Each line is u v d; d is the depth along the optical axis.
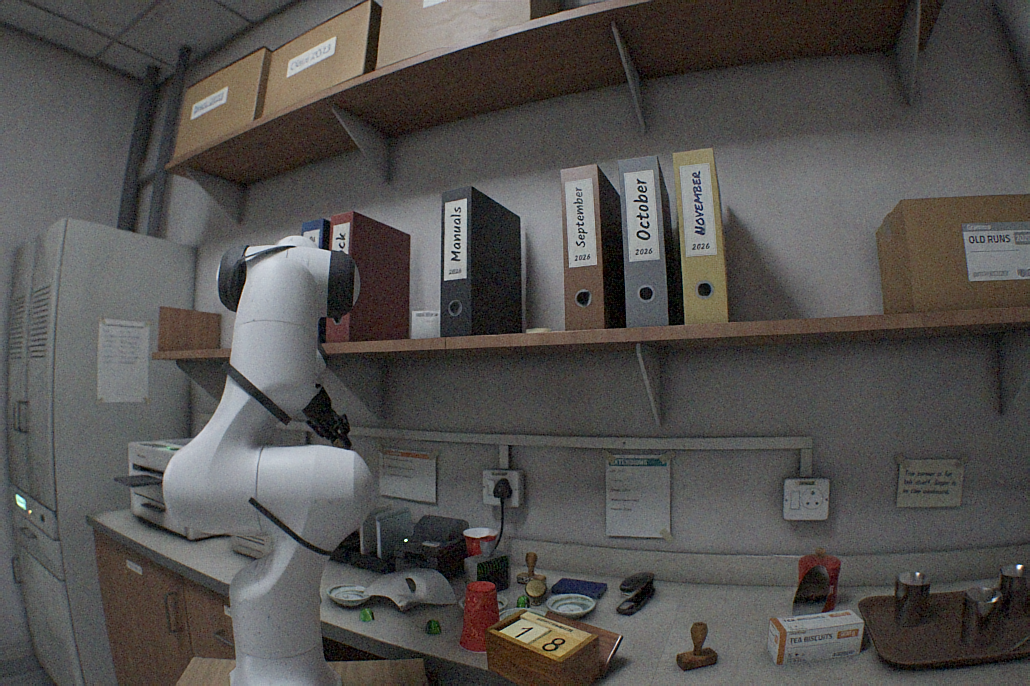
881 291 0.960
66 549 1.363
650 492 1.136
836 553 0.952
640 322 0.922
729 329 0.840
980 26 0.846
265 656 0.510
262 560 0.564
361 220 1.263
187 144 1.583
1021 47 0.760
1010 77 0.817
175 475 0.521
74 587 1.360
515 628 0.751
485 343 1.035
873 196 0.976
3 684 1.352
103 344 1.580
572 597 0.994
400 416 1.453
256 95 1.452
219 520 0.523
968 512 0.831
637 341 0.908
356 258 1.243
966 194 0.878
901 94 0.947
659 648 0.783
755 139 1.098
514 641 0.701
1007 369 0.788
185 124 1.606
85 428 1.494
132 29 1.833
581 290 0.974
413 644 0.823
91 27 1.745
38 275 1.515
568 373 1.254
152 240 1.773
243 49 2.000
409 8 1.190
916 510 0.886
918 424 0.904
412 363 1.449
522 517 1.273
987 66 0.845
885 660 0.604
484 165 1.402
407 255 1.444
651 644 0.801
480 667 0.749
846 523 0.951
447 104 1.354
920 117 0.928
